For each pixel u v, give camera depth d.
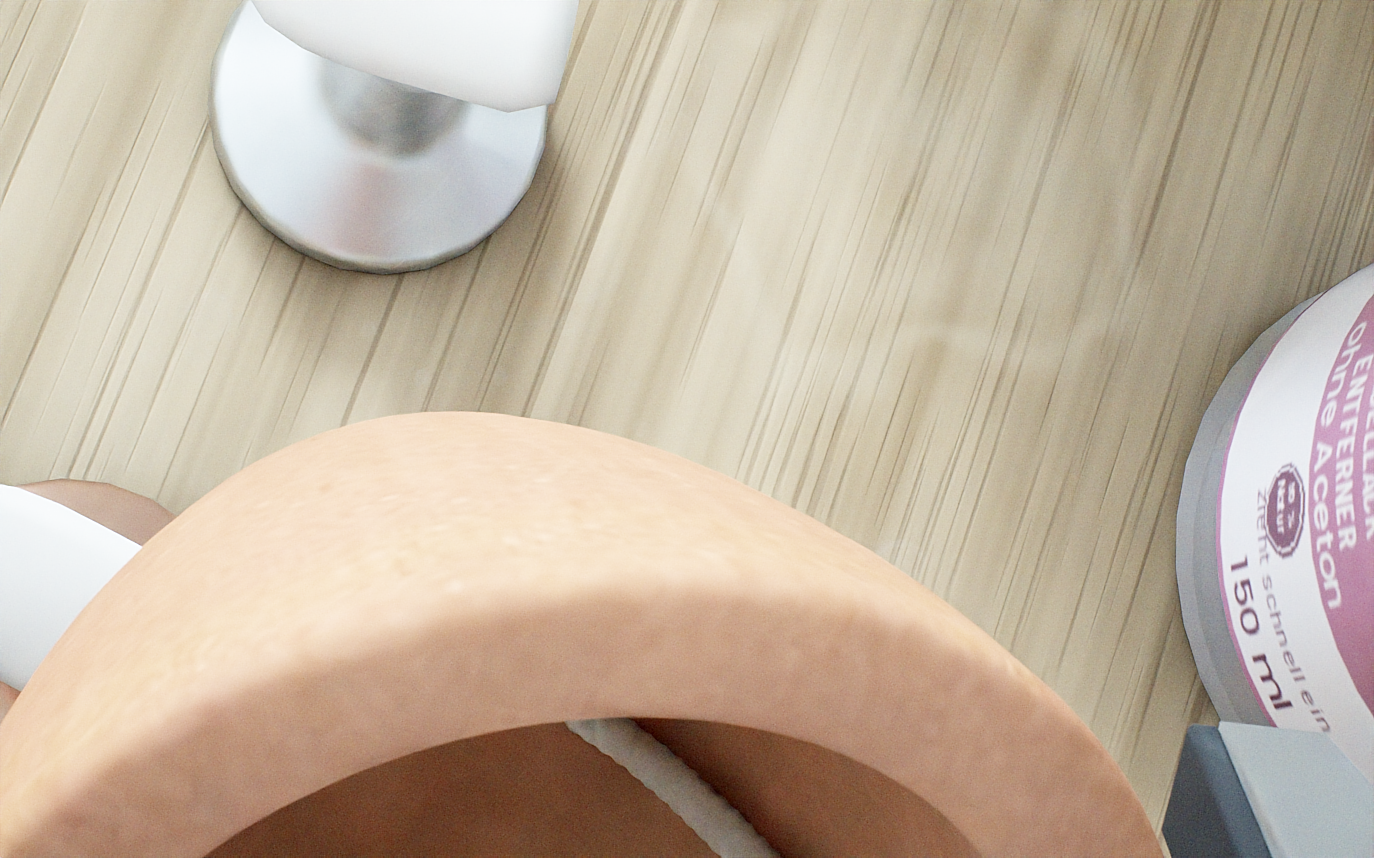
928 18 0.276
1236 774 0.173
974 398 0.271
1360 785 0.172
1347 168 0.285
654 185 0.266
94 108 0.254
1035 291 0.274
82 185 0.253
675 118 0.268
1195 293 0.279
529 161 0.259
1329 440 0.242
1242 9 0.285
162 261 0.253
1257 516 0.254
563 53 0.233
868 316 0.270
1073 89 0.279
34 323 0.250
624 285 0.264
